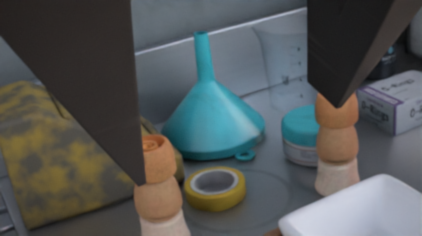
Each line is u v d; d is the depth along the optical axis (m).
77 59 0.068
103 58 0.070
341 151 0.416
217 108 0.516
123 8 0.065
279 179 0.469
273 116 0.578
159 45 0.565
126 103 0.079
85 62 0.069
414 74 0.560
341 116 0.404
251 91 0.636
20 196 0.419
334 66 0.114
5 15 0.057
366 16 0.103
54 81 0.068
